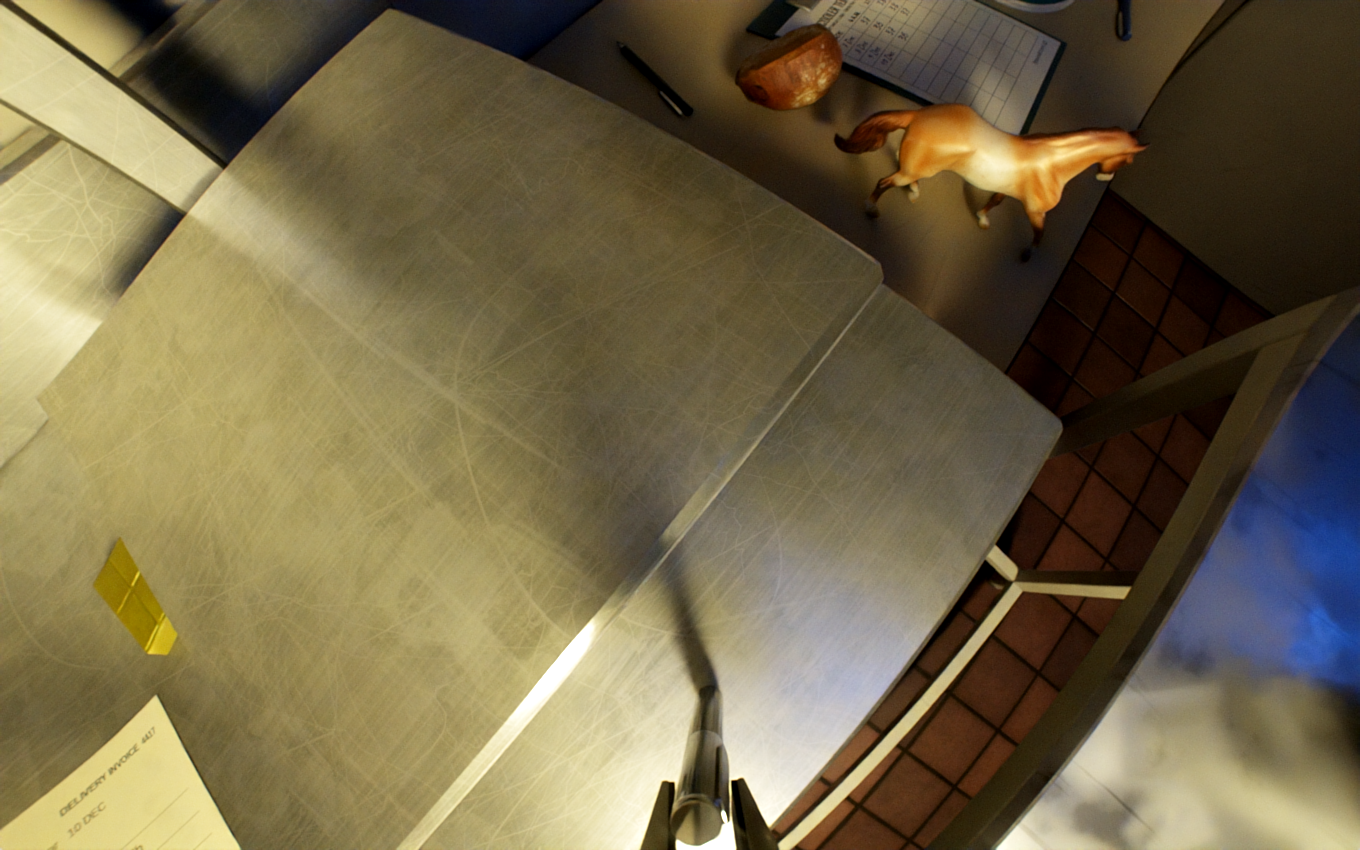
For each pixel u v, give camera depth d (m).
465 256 0.217
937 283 0.443
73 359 0.234
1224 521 0.210
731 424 0.193
